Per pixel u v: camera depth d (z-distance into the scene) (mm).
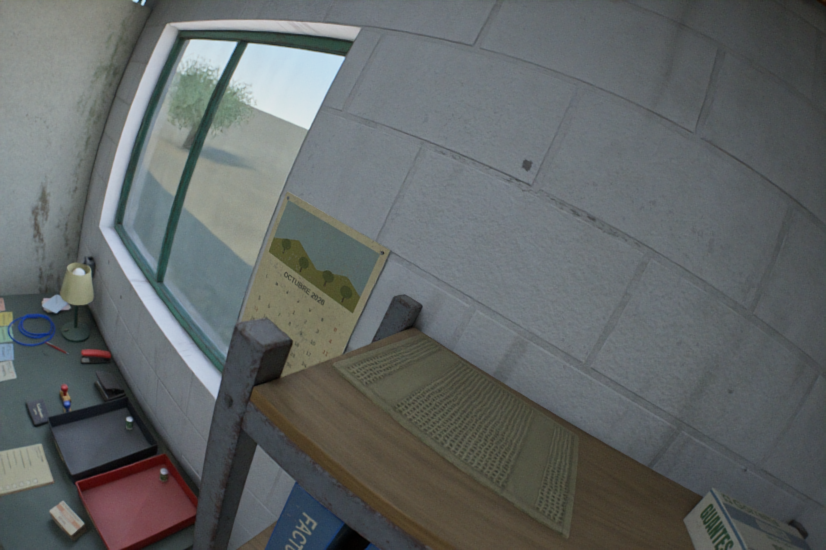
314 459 237
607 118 451
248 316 745
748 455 349
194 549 350
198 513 325
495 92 521
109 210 1256
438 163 564
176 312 1032
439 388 402
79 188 1304
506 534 218
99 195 1258
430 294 573
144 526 657
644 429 432
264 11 756
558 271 491
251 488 793
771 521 224
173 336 951
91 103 1153
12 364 741
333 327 645
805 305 317
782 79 308
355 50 629
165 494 800
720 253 387
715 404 384
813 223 308
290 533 288
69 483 598
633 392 443
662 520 285
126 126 1146
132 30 1125
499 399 442
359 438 265
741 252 371
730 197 376
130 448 863
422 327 579
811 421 295
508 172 517
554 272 494
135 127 1187
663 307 426
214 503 304
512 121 511
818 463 274
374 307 616
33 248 1164
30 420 651
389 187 600
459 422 348
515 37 500
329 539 267
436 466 271
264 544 431
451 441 310
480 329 541
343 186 640
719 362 385
